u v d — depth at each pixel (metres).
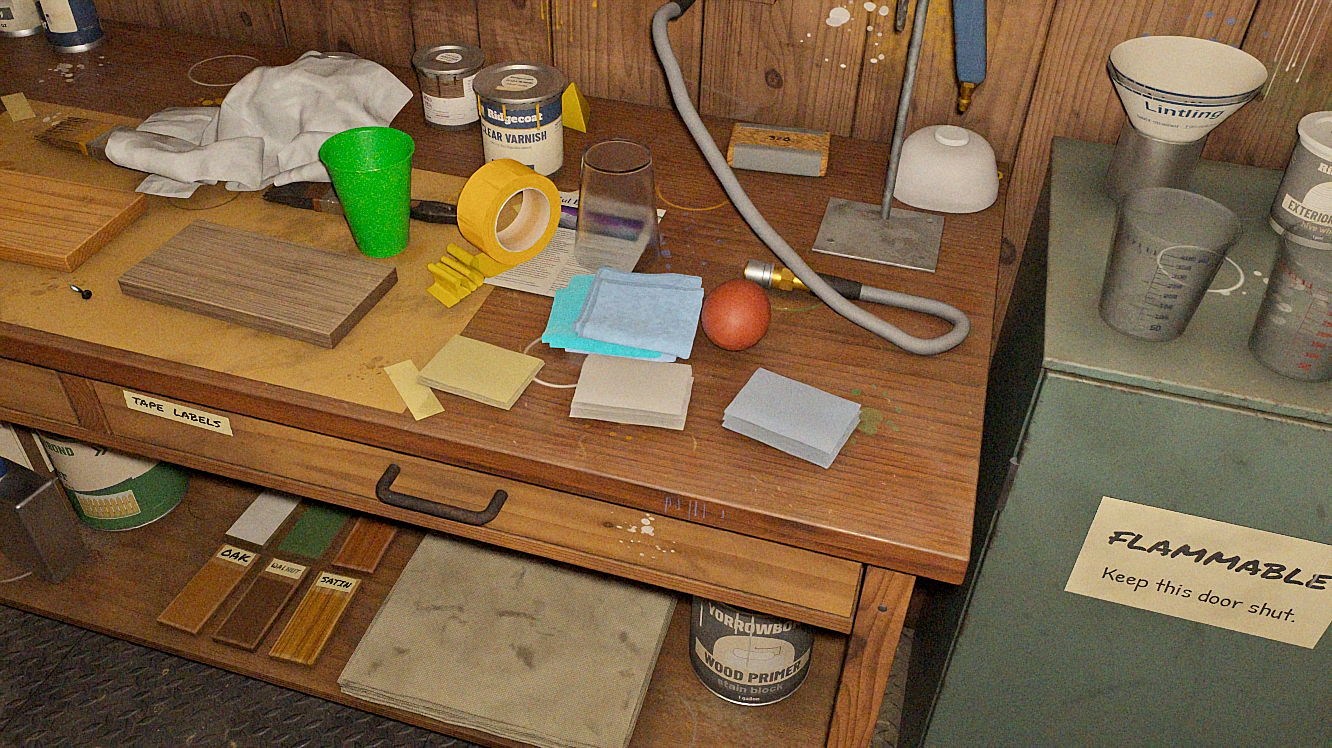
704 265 1.034
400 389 0.883
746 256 1.048
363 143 1.013
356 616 1.510
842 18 1.174
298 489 0.994
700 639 1.393
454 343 0.918
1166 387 0.858
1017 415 0.999
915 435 0.857
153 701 1.624
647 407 0.847
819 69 1.219
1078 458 0.926
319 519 1.631
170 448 1.017
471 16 1.304
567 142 1.216
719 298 0.900
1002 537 1.008
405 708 1.391
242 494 1.683
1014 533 1.001
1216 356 0.881
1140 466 0.913
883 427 0.864
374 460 0.933
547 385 0.892
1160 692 1.076
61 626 1.723
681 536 0.878
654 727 1.389
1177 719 1.093
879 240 1.071
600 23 1.261
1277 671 1.013
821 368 0.919
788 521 0.788
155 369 0.896
